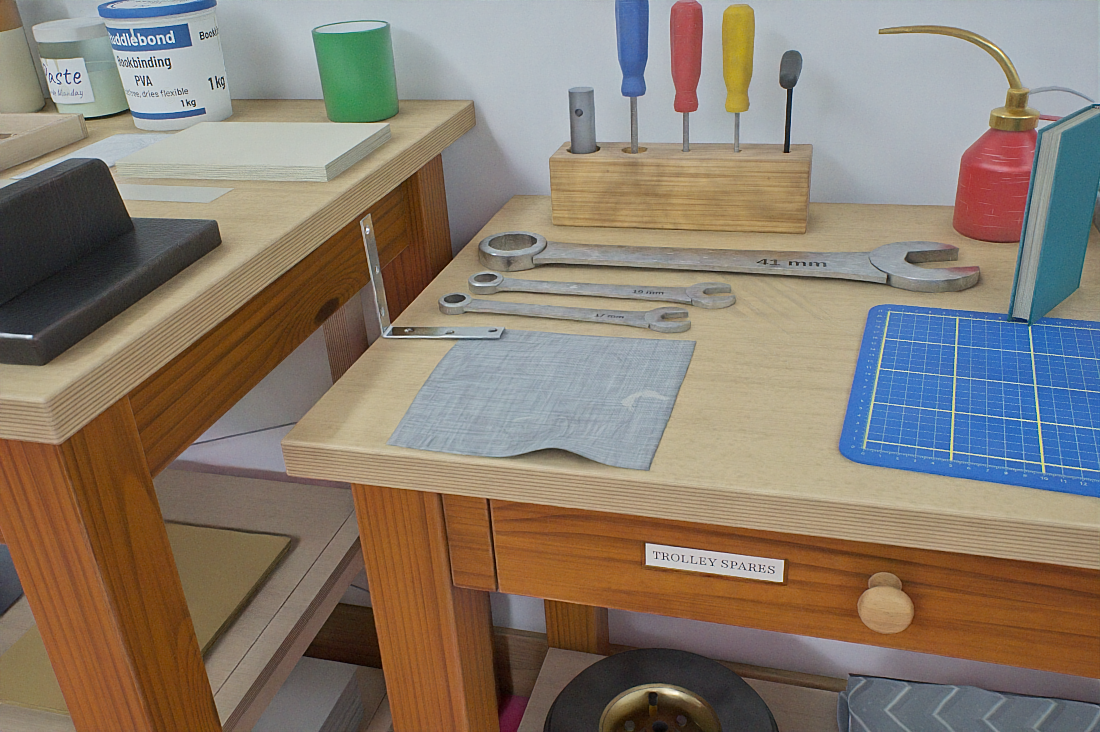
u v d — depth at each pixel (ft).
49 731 3.281
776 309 2.696
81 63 3.666
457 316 2.787
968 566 2.039
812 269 2.841
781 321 2.629
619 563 2.283
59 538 2.093
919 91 3.298
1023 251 2.446
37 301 2.015
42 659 3.519
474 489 2.156
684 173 3.192
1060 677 4.176
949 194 3.420
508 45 3.600
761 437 2.131
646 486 2.030
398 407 2.346
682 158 3.186
